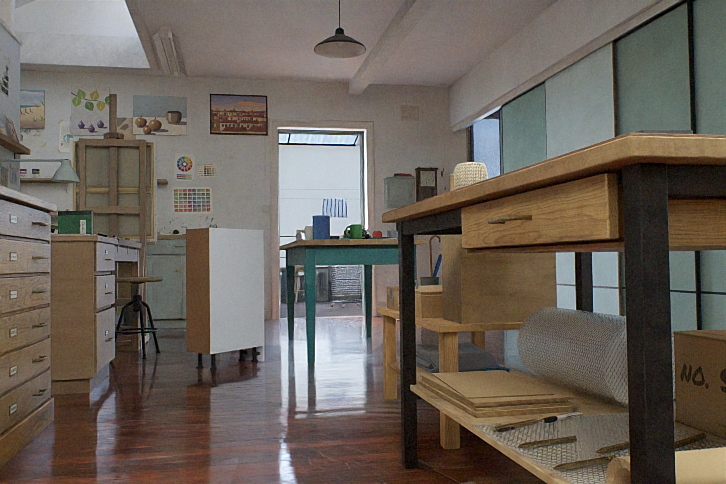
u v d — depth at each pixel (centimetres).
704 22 386.5
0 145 438.2
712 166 87.4
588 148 89.6
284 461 207.8
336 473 195.3
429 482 186.1
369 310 550.5
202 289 388.7
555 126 548.8
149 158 537.6
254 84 743.9
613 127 466.8
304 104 754.3
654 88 427.0
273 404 292.2
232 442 231.0
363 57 670.8
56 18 676.8
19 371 225.9
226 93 737.5
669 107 412.7
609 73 471.1
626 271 87.6
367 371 376.7
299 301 1070.5
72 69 697.0
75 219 365.6
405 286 199.9
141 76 720.3
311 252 409.7
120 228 531.5
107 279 358.2
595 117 489.4
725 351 134.0
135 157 535.5
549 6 542.9
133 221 533.6
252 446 225.5
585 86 502.6
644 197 84.7
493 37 616.4
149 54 646.8
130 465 206.1
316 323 680.1
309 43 625.6
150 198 536.8
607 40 468.1
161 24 570.6
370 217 763.4
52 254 322.8
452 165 786.6
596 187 92.3
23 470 202.6
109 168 526.9
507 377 186.8
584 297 211.3
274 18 560.5
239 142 738.6
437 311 246.7
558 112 543.6
